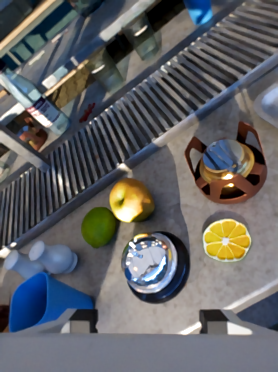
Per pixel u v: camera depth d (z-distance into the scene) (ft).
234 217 1.057
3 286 1.597
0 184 2.426
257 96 1.342
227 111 1.397
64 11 9.871
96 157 1.662
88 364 0.173
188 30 2.118
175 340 0.206
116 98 2.139
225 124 1.355
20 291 1.049
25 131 2.231
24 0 7.329
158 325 0.986
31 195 1.835
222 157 1.027
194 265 1.037
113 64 8.879
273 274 0.877
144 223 1.284
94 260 1.325
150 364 0.172
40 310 1.098
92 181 1.681
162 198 1.310
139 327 1.020
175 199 1.263
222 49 1.586
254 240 0.968
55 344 0.201
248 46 1.585
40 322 0.885
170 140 1.495
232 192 1.077
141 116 1.787
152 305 1.040
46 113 2.109
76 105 2.487
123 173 1.554
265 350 0.189
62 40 3.090
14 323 0.968
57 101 9.772
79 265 1.361
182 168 1.347
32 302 1.084
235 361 0.175
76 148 1.886
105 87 2.363
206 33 1.784
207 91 1.446
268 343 0.200
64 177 1.885
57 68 2.583
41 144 2.364
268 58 1.331
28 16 7.519
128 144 1.560
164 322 0.980
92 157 1.703
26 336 0.217
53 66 2.696
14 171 2.418
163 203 1.289
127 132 1.630
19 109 2.703
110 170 1.519
